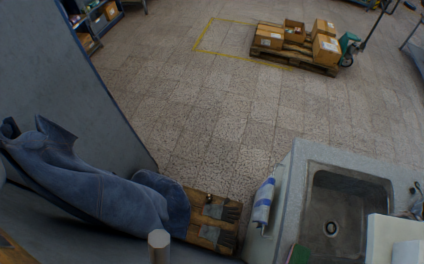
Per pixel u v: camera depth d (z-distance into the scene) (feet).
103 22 8.990
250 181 5.508
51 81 1.699
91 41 8.173
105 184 1.268
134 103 6.923
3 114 1.259
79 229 1.308
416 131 6.349
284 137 6.217
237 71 7.720
